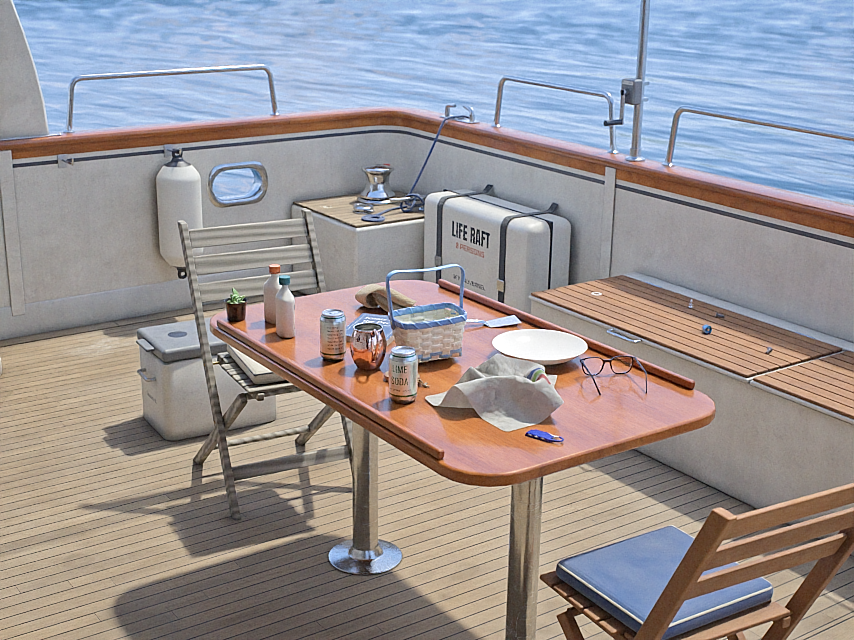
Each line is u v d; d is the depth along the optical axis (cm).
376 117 627.3
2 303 541.7
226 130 581.6
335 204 606.4
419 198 590.9
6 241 534.6
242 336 320.3
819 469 373.4
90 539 371.6
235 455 431.7
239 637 322.1
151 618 330.1
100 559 360.1
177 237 561.5
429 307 316.2
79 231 553.4
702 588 223.2
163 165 568.4
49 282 551.6
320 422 420.1
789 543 226.8
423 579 352.2
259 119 589.8
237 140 586.7
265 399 456.7
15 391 486.4
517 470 248.7
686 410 280.5
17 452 431.1
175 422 440.2
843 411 361.7
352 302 356.0
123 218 563.9
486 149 574.9
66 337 549.9
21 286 543.7
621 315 447.6
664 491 409.3
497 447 259.1
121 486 406.7
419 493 405.2
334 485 410.0
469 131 580.1
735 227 458.1
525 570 294.9
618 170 504.0
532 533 292.1
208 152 579.7
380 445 441.9
